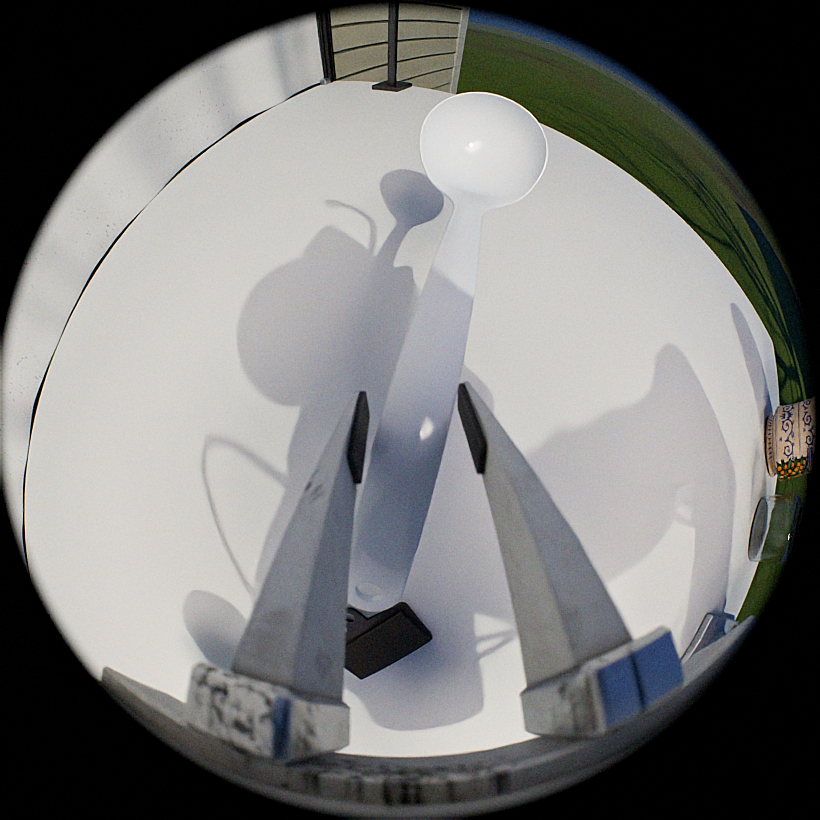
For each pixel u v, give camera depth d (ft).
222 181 0.857
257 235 0.783
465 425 0.287
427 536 0.638
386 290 0.748
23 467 0.540
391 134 0.921
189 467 0.643
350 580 0.317
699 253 0.922
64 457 0.607
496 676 0.561
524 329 0.741
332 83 1.132
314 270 0.756
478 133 0.378
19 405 0.501
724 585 0.582
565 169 0.931
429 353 0.285
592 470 0.676
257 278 0.749
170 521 0.611
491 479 0.221
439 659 0.574
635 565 0.624
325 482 0.190
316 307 0.733
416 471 0.285
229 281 0.747
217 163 0.896
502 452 0.203
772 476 0.655
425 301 0.297
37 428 0.610
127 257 0.782
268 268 0.756
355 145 0.896
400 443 0.284
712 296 0.856
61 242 0.457
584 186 0.911
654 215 0.933
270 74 0.764
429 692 0.549
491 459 0.219
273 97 0.971
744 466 0.692
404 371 0.288
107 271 0.771
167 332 0.713
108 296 0.743
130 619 0.517
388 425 0.287
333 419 0.681
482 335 0.732
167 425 0.661
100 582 0.529
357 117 0.965
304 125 0.951
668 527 0.646
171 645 0.520
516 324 0.742
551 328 0.746
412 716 0.526
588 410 0.706
